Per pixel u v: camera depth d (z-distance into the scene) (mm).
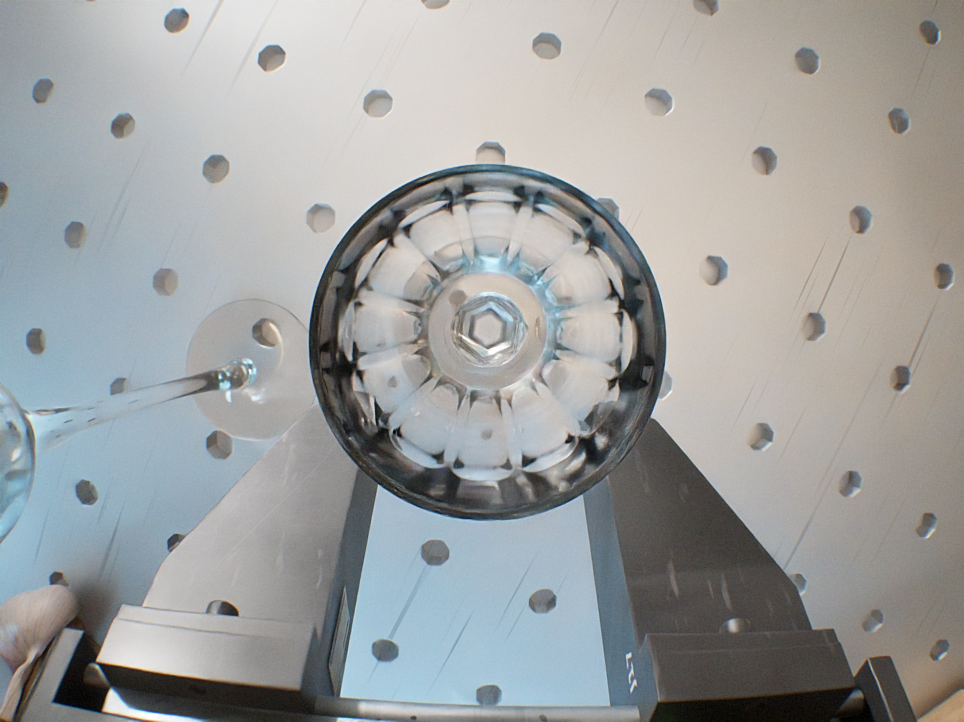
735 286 277
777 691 96
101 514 287
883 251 276
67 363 281
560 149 272
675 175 273
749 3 266
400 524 287
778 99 270
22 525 288
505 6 267
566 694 294
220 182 285
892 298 278
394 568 289
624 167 273
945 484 286
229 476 285
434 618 291
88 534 288
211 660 97
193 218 275
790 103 270
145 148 272
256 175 273
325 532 130
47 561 290
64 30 266
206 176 278
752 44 268
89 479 286
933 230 275
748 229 275
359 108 271
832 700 98
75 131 271
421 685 294
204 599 114
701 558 128
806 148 272
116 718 92
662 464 151
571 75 270
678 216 275
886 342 279
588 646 292
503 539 287
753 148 272
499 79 270
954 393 281
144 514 287
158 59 268
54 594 266
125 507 287
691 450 284
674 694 96
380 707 105
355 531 143
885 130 271
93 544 289
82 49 267
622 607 124
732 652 102
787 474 285
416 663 293
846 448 284
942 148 271
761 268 277
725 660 101
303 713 98
